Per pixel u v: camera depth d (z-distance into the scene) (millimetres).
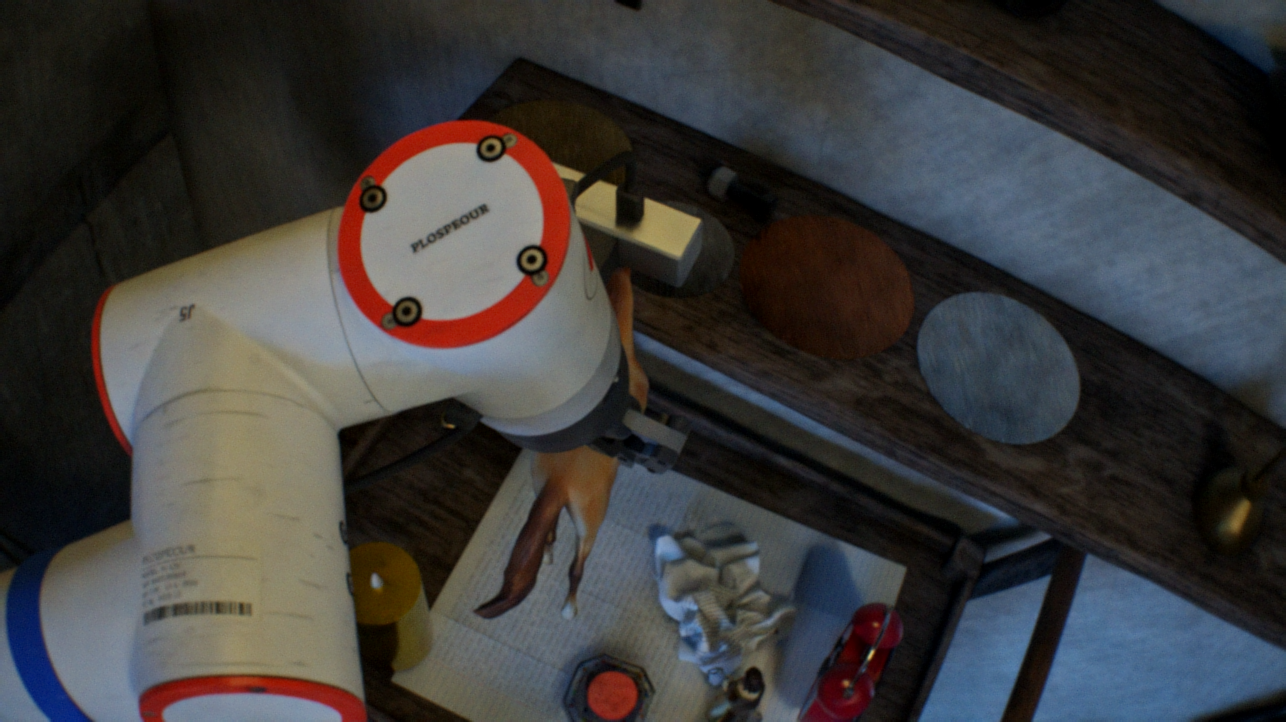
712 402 1148
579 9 835
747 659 958
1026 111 509
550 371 386
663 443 529
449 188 345
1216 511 668
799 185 842
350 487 403
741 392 1109
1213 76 534
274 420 334
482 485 1040
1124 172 687
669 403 1090
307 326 346
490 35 904
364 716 315
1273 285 670
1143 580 998
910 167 790
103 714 313
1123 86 508
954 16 521
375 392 360
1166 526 685
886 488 1106
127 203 1285
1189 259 705
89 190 1190
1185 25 563
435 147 350
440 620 953
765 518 1047
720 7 767
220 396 329
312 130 1143
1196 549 675
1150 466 715
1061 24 533
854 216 828
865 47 730
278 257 353
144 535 308
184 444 319
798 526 1045
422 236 341
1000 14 529
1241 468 721
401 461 418
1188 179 480
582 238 367
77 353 1314
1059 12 541
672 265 476
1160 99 507
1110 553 678
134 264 1363
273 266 352
